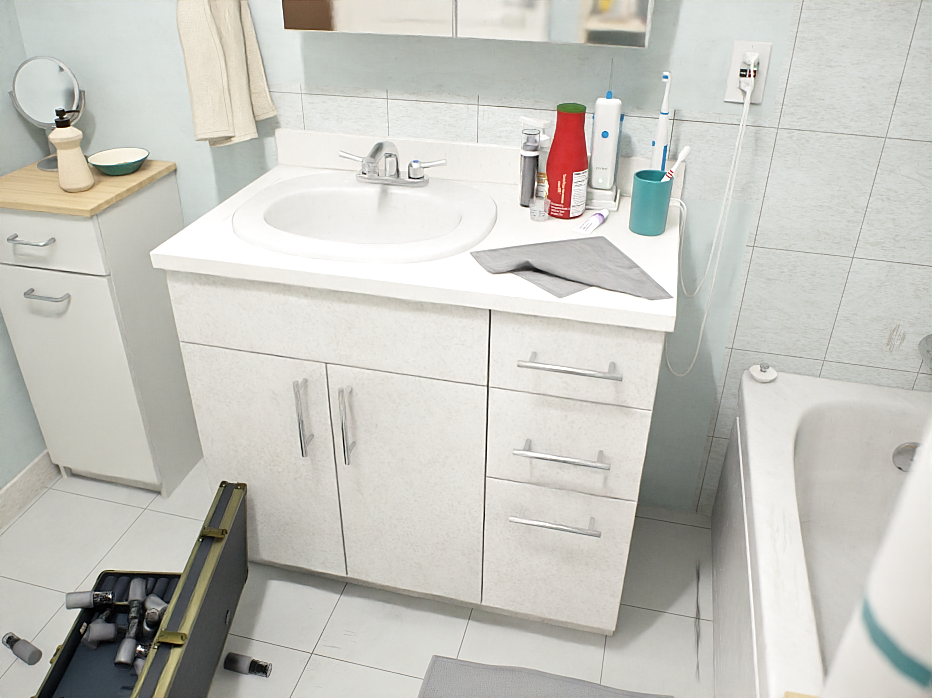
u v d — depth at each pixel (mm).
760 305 1683
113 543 1896
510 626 1697
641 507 2028
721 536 1734
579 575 1510
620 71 1513
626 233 1440
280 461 1555
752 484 1416
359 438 1471
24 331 1831
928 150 1443
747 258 1638
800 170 1522
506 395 1338
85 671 1532
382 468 1496
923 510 430
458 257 1340
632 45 1360
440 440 1425
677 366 1808
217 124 1632
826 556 1759
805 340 1697
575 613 1567
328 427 1477
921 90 1396
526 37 1397
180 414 2047
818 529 1786
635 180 1395
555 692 1545
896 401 1646
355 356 1376
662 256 1352
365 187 1600
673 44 1464
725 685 1413
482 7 1390
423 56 1593
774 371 1711
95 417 1920
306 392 1447
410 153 1688
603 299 1210
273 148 1782
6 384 1901
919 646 444
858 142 1468
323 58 1646
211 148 1821
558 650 1644
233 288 1367
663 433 1910
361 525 1591
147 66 1755
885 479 1712
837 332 1670
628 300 1208
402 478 1496
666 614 1727
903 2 1333
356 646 1648
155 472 1968
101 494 2049
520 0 1368
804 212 1560
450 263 1319
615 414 1303
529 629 1691
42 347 1842
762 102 1476
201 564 1380
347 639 1663
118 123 1849
